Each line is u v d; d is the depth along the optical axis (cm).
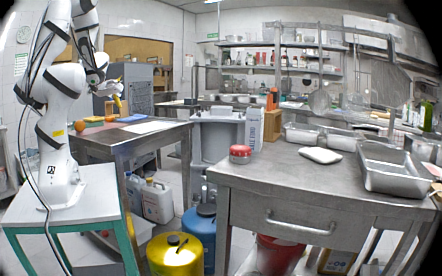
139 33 360.1
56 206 48.2
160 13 391.2
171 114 467.3
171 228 139.9
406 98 63.7
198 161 170.1
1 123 175.6
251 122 74.2
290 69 213.9
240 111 174.2
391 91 67.7
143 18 357.6
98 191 61.0
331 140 79.6
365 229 45.5
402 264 76.5
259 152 77.1
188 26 477.8
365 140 73.6
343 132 87.4
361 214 45.7
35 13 177.1
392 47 64.8
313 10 355.2
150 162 273.4
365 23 242.3
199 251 100.3
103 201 55.7
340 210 48.8
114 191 61.8
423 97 242.4
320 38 79.0
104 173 74.2
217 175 61.3
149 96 240.6
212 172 61.9
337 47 179.3
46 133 50.0
